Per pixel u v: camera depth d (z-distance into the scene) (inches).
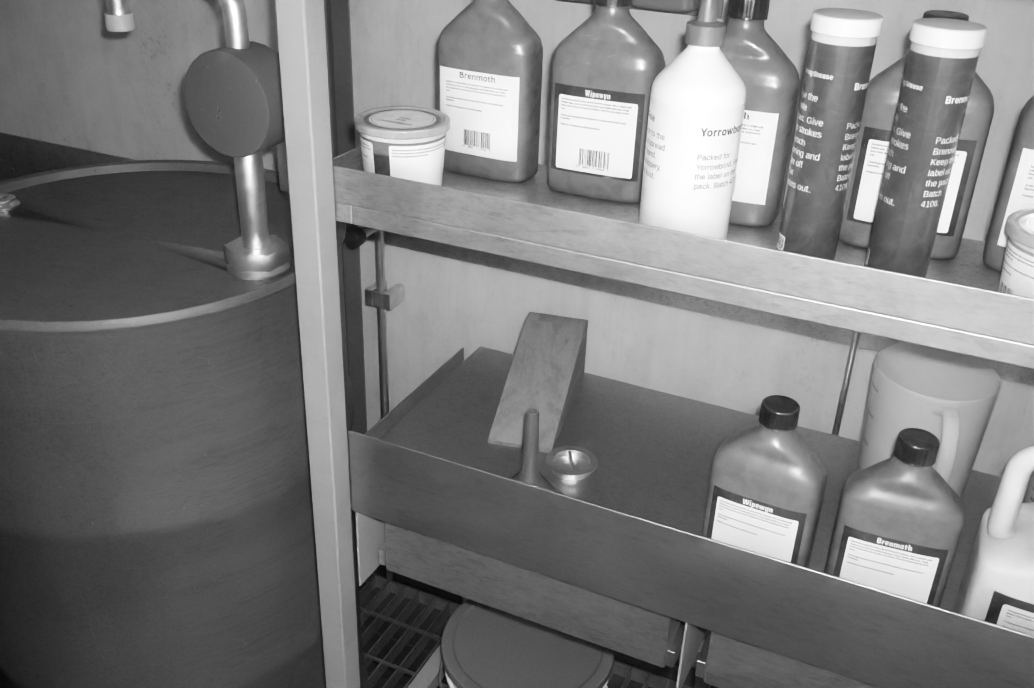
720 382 62.39
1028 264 33.33
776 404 41.21
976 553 39.97
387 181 41.48
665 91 35.88
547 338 58.04
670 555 43.15
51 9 73.34
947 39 31.50
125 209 57.55
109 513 48.88
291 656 57.82
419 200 41.19
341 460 48.50
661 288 38.12
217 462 49.73
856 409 59.27
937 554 39.95
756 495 42.22
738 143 36.94
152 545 50.09
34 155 80.21
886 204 34.66
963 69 31.97
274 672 57.29
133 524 49.14
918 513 39.52
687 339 62.15
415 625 77.46
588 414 57.08
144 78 72.25
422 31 61.27
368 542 52.68
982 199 51.59
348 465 49.27
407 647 79.05
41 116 78.30
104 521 48.91
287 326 49.95
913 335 34.73
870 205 39.18
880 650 40.57
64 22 73.32
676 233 36.94
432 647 77.78
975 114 36.50
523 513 45.76
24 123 79.43
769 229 41.74
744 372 61.41
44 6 73.51
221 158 72.23
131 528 49.14
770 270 35.98
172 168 63.69
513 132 44.59
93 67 73.91
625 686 72.92
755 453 41.80
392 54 62.81
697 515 49.17
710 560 42.35
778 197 41.55
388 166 42.24
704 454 53.86
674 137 36.18
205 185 61.49
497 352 63.24
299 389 52.13
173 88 71.48
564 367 56.66
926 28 31.79
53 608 51.92
